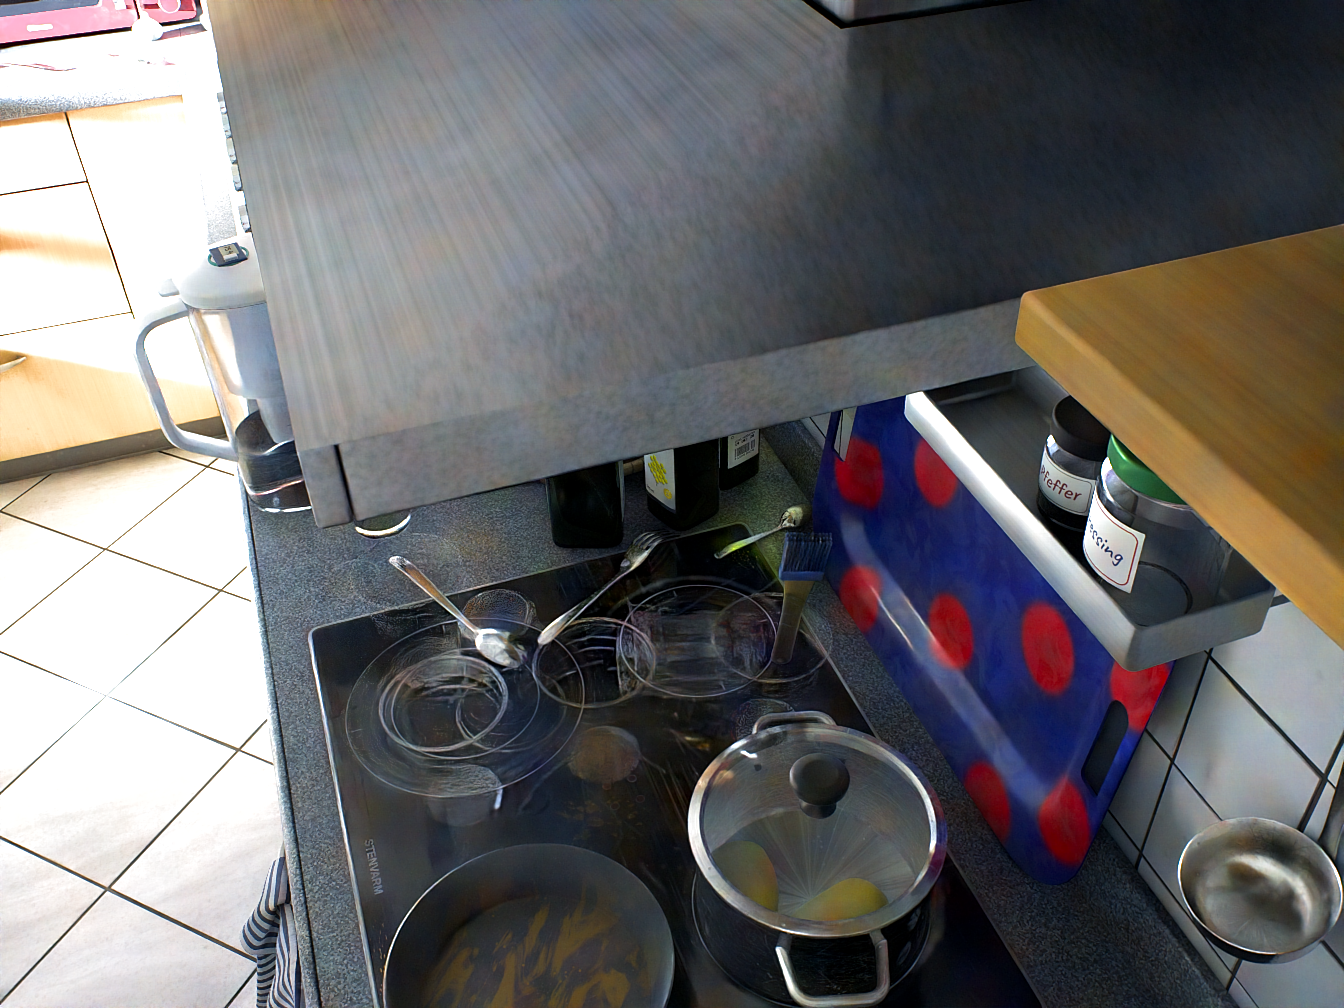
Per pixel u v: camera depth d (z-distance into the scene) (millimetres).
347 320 443
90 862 2038
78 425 2721
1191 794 843
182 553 2620
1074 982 911
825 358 444
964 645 1054
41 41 2509
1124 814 930
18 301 2522
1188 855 749
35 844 2067
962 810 1030
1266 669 741
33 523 2709
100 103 2339
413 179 506
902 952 888
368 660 1170
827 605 1218
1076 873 915
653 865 991
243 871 2017
